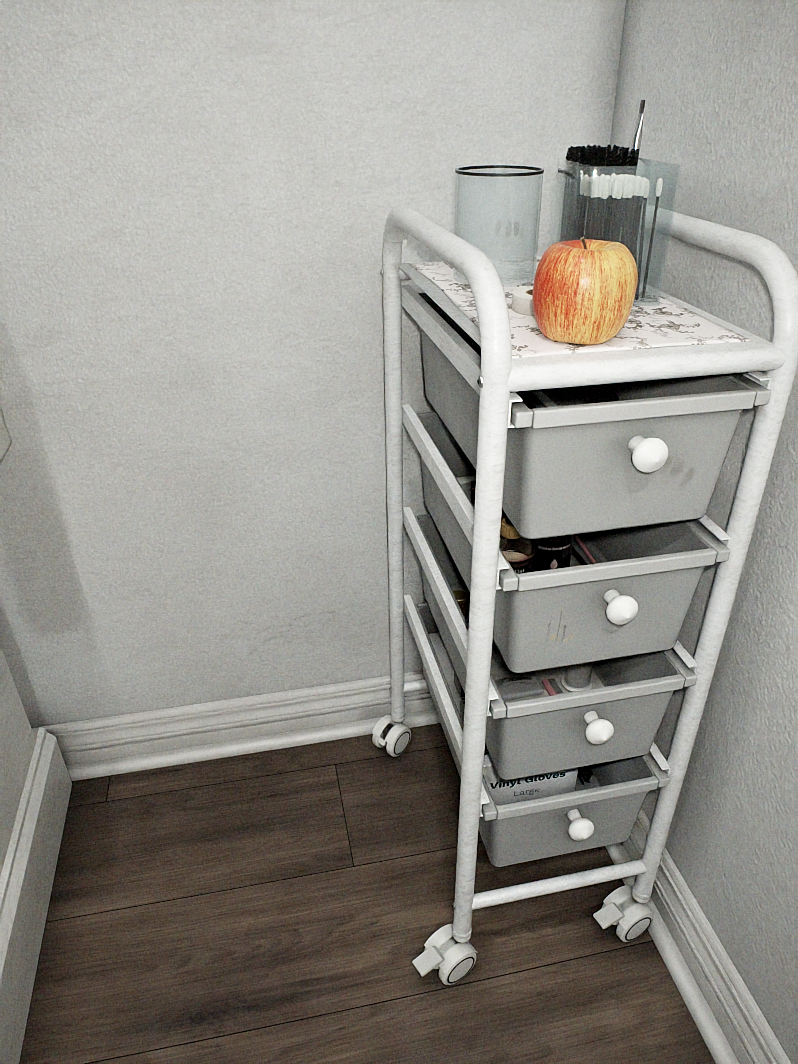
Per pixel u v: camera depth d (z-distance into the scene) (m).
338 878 0.988
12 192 0.754
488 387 0.511
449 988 0.863
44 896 0.944
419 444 0.828
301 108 0.770
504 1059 0.797
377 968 0.885
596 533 0.837
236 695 1.151
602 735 0.682
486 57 0.779
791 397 0.611
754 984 0.755
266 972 0.882
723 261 0.676
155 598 1.034
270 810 1.084
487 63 0.783
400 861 1.009
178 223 0.801
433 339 0.712
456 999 0.853
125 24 0.703
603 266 0.515
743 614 0.709
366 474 1.003
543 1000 0.850
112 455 0.918
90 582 1.001
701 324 0.595
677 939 0.881
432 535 0.978
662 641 0.684
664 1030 0.819
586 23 0.781
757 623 0.690
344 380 0.930
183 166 0.775
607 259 0.516
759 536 0.673
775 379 0.556
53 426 0.885
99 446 0.909
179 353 0.872
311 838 1.042
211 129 0.763
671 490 0.596
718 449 0.582
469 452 0.712
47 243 0.785
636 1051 0.801
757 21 0.593
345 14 0.735
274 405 0.928
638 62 0.770
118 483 0.938
